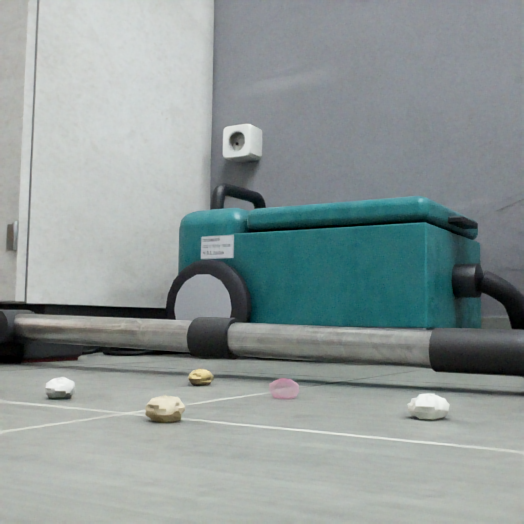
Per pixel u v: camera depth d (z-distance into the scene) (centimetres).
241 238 110.3
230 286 107.1
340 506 22.3
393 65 136.4
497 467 28.7
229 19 156.6
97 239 125.5
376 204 99.8
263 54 151.4
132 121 134.2
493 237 124.5
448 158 129.6
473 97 128.2
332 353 66.1
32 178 113.7
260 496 23.4
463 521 20.7
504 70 125.9
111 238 128.4
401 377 76.3
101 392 56.4
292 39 148.1
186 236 115.6
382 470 27.8
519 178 123.1
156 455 30.3
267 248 107.9
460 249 109.0
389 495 23.8
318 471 27.5
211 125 156.0
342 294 101.1
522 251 121.9
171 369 84.2
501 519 21.0
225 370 83.7
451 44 131.1
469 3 130.0
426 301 95.1
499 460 30.2
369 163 137.3
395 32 136.8
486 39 127.9
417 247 96.2
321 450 32.0
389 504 22.6
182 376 73.7
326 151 142.1
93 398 52.0
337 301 101.4
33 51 114.9
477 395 57.9
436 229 99.4
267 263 107.6
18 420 40.2
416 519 20.9
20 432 36.0
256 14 153.1
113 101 130.0
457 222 103.6
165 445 32.8
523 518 21.2
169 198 142.8
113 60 130.4
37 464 28.1
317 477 26.4
